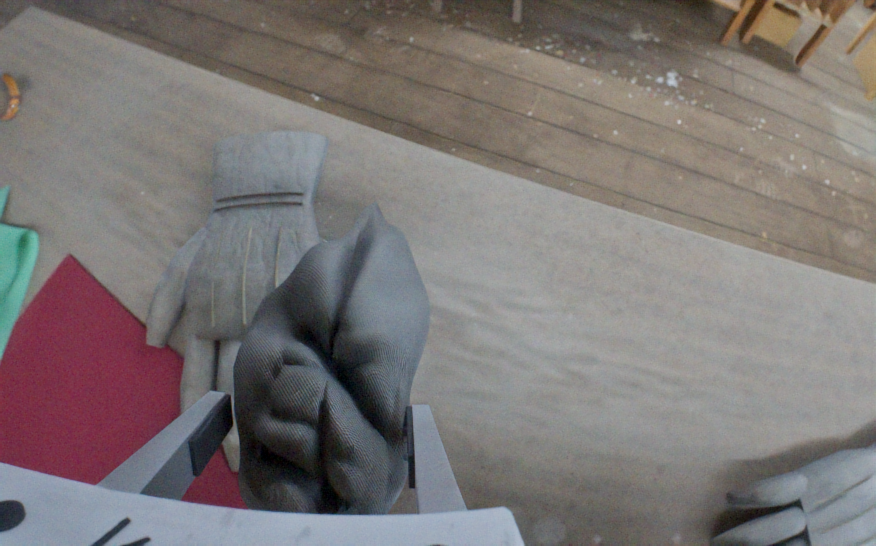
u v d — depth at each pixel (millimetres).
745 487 226
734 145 1581
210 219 243
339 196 305
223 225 240
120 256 223
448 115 1339
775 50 2140
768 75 1959
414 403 234
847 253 1394
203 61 1221
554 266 315
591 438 245
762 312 330
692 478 239
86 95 282
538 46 1649
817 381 299
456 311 277
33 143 238
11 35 286
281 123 328
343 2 1559
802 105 1886
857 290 366
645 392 271
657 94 1645
